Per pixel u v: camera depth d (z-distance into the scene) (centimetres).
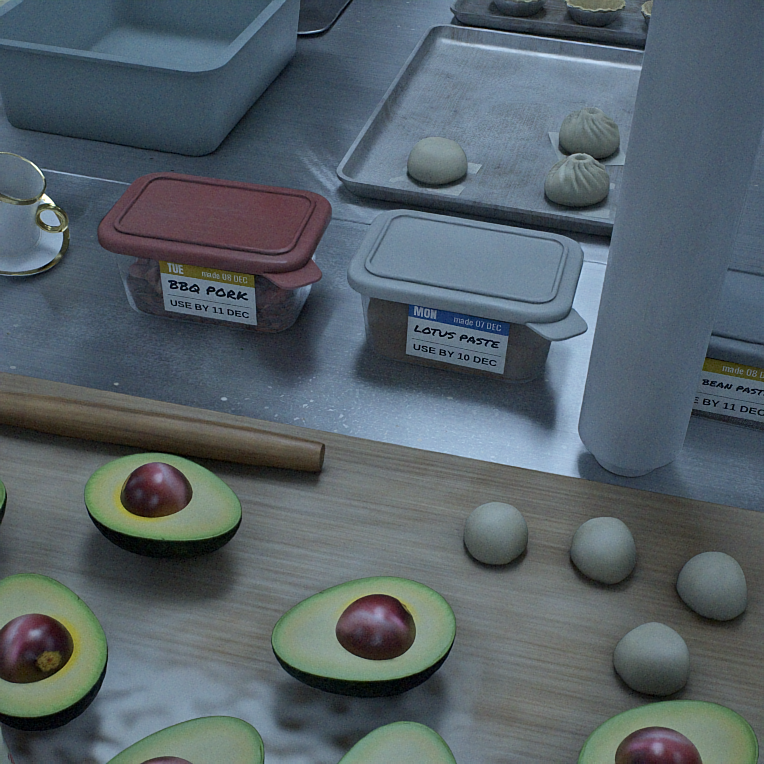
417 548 71.8
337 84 130.8
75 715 58.5
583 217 105.1
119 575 69.2
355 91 129.5
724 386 83.4
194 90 110.6
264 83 126.9
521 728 61.8
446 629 62.1
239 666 64.4
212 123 114.1
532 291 85.0
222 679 63.6
